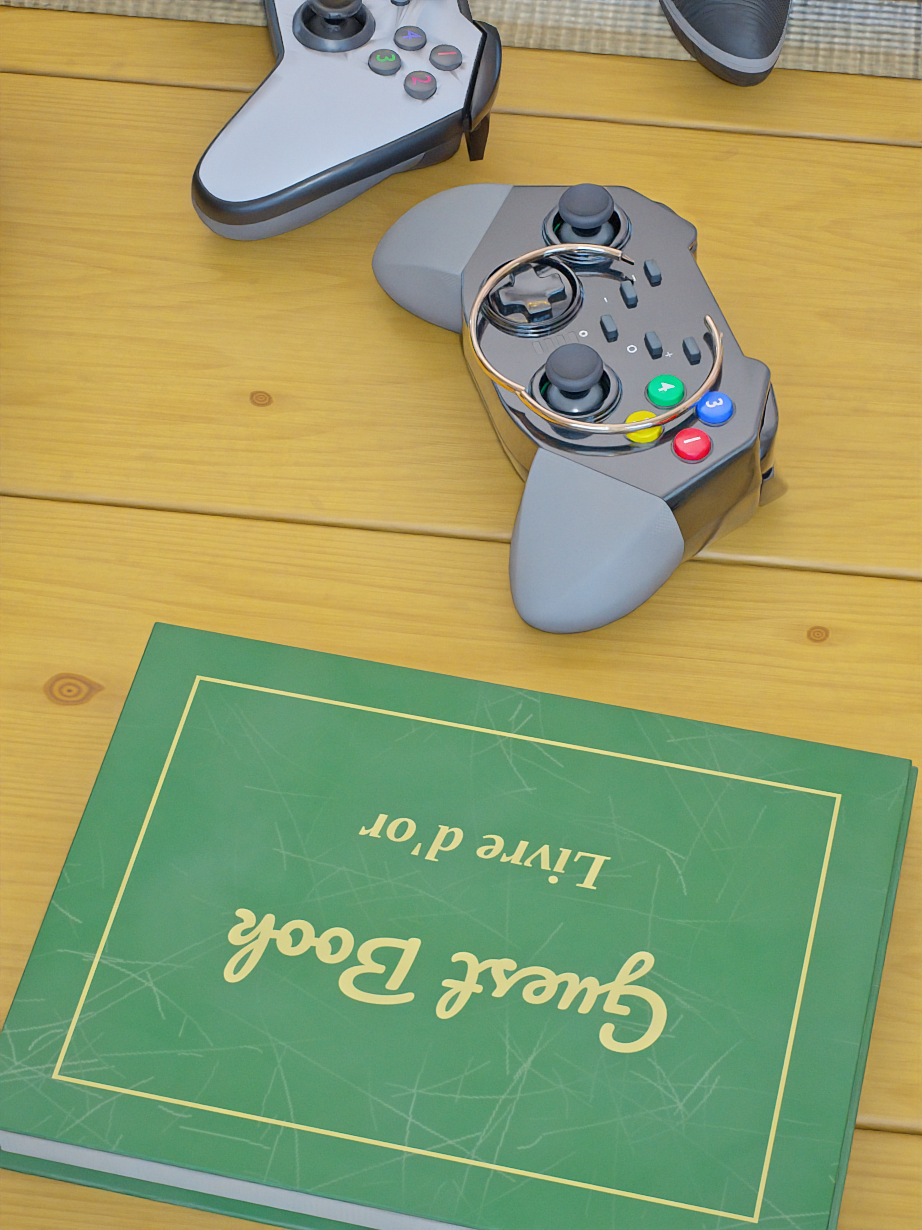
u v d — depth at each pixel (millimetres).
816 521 924
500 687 859
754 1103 779
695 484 885
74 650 896
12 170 1018
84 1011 796
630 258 937
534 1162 769
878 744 874
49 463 940
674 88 1040
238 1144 772
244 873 822
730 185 1012
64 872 822
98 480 935
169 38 1057
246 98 1038
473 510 927
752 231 999
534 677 889
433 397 955
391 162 976
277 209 973
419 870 822
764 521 924
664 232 943
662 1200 762
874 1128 802
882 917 812
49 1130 775
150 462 940
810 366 962
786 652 894
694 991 799
